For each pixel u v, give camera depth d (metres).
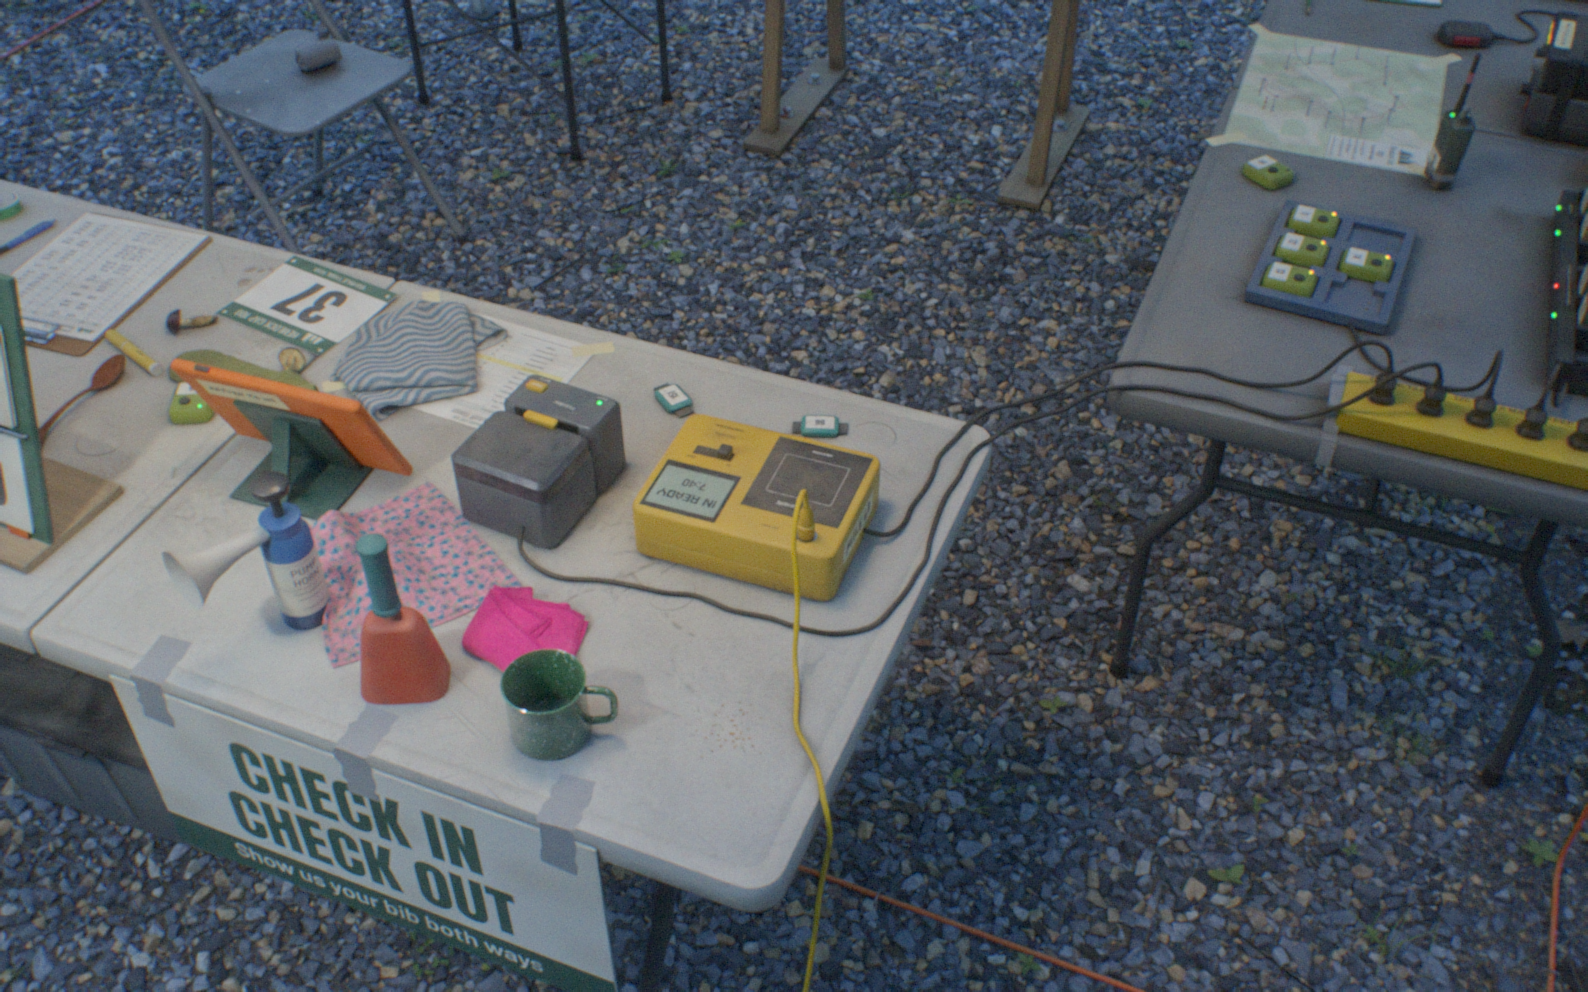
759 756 1.608
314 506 1.889
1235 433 2.029
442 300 2.225
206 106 3.251
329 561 1.810
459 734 1.632
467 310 2.171
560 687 1.648
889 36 4.493
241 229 3.740
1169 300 2.213
